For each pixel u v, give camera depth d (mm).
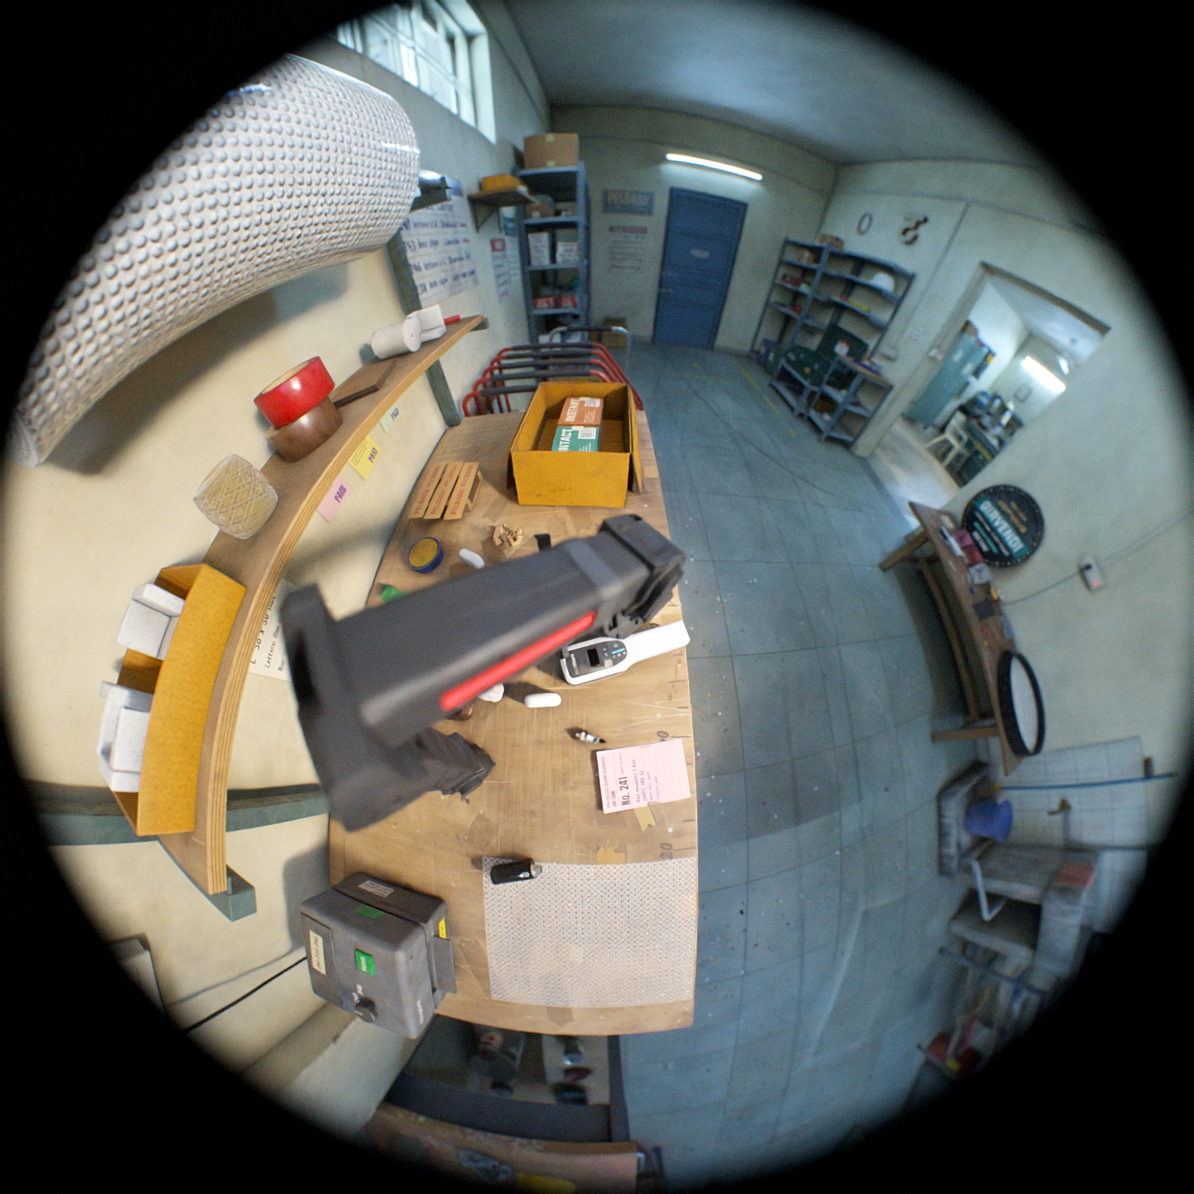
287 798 230
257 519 175
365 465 505
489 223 714
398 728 89
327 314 279
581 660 439
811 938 584
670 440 2078
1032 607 673
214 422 156
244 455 219
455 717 408
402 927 182
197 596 101
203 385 121
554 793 388
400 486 653
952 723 1025
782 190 1205
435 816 350
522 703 456
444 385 708
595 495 629
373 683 79
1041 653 583
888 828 808
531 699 418
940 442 3163
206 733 89
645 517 652
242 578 156
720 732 1129
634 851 344
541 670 484
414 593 112
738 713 1167
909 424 3200
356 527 503
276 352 215
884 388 1668
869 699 1162
